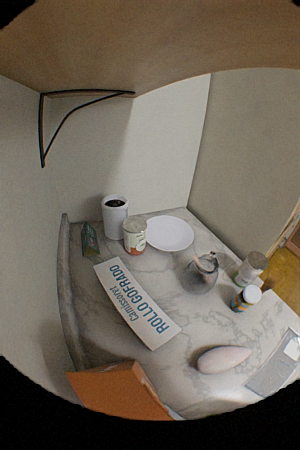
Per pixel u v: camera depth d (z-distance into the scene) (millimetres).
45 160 308
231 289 337
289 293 918
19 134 147
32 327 64
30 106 164
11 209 129
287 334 140
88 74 156
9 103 89
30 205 202
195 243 517
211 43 69
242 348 149
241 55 72
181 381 94
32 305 98
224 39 57
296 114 233
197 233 570
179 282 361
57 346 81
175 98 467
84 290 284
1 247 84
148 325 190
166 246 477
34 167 231
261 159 373
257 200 403
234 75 370
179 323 246
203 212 651
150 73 170
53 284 210
